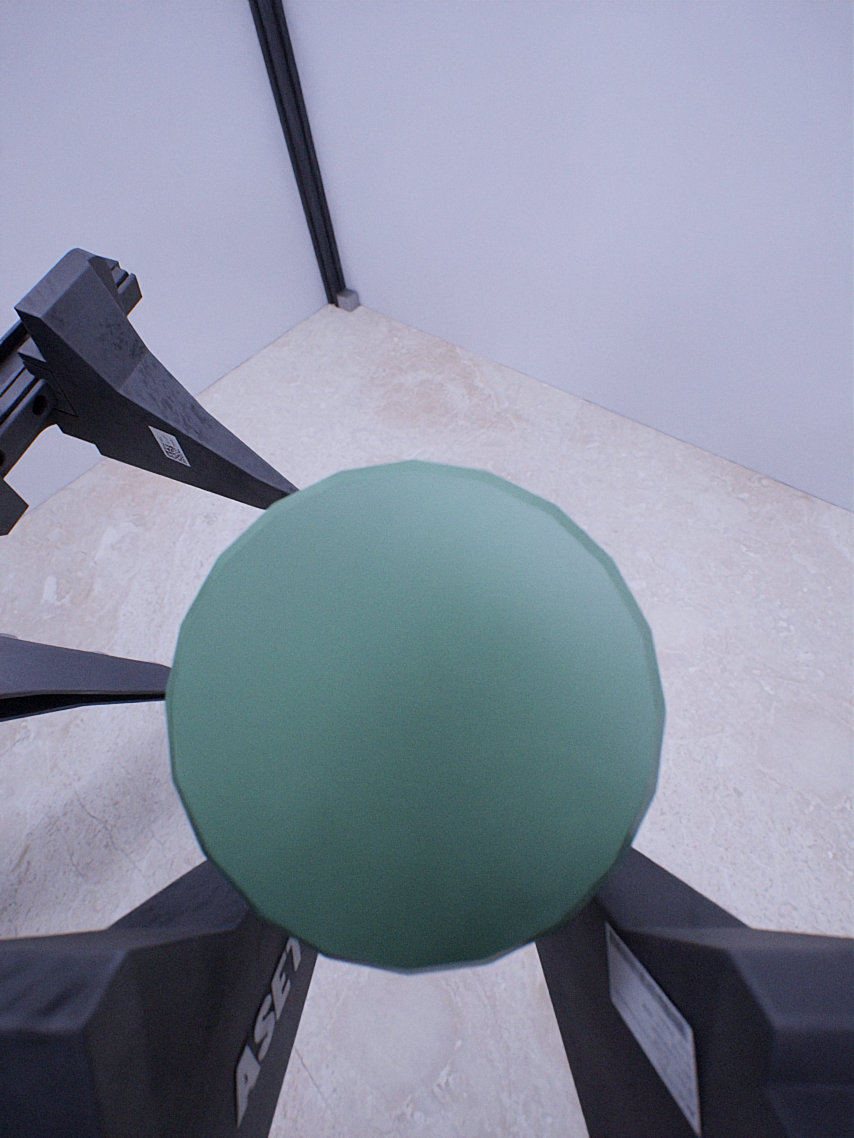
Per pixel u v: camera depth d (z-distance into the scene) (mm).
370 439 719
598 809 52
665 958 51
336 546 56
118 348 130
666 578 558
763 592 539
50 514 695
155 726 519
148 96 570
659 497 618
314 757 53
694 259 506
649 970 54
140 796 482
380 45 560
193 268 704
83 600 612
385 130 630
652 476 637
